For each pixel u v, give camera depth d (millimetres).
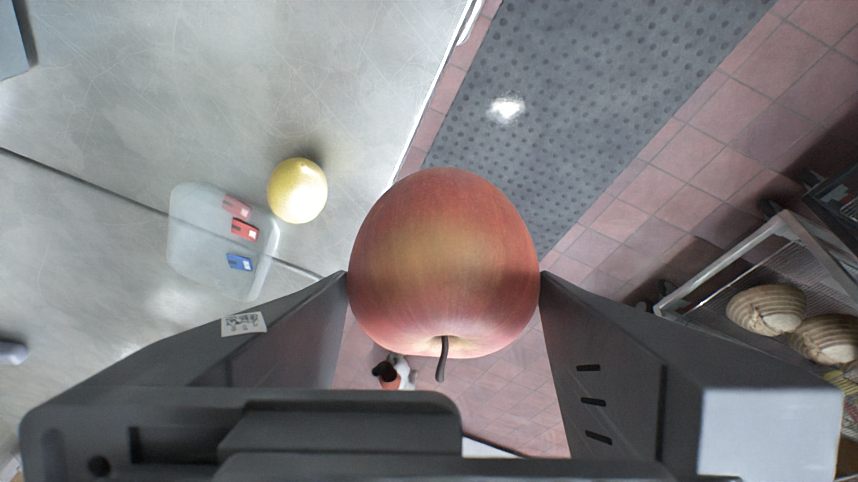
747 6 968
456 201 113
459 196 114
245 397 55
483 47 1124
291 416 53
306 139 365
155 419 53
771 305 1175
